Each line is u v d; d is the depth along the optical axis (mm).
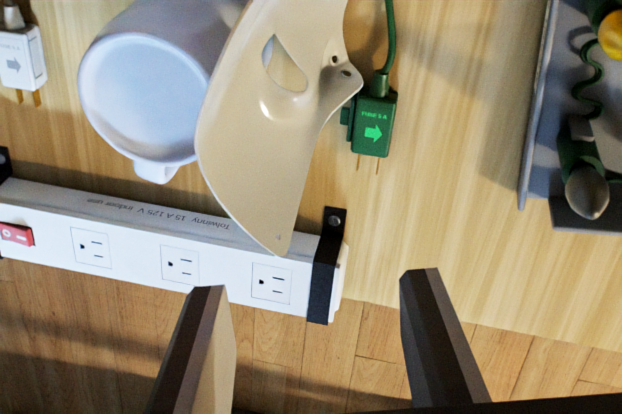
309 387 1745
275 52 414
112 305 1711
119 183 498
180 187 489
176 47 319
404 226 471
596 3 324
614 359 1490
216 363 136
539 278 474
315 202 474
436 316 132
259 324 1645
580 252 455
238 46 301
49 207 487
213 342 135
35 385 1980
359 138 415
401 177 448
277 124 367
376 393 1708
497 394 1625
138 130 356
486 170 433
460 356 119
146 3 341
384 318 1554
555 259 462
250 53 337
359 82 402
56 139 486
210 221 486
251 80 348
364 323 1576
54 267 1671
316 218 482
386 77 396
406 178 448
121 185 499
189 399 114
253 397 1814
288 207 368
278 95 357
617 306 475
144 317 1714
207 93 283
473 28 382
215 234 477
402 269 493
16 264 1691
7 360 1935
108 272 506
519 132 413
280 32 347
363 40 399
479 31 382
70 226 486
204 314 141
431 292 142
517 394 1611
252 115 356
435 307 136
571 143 377
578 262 460
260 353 1706
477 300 496
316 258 461
